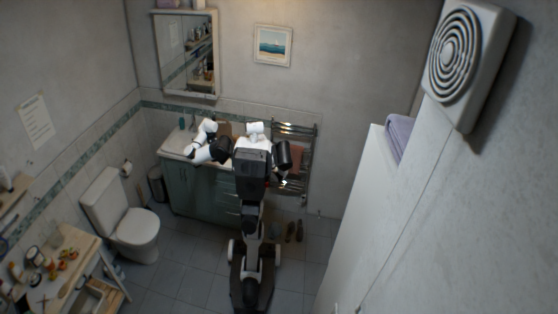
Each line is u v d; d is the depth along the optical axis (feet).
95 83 5.707
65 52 4.522
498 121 0.879
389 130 2.782
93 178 6.015
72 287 3.891
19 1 3.112
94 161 6.003
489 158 0.922
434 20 5.512
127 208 7.126
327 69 6.706
